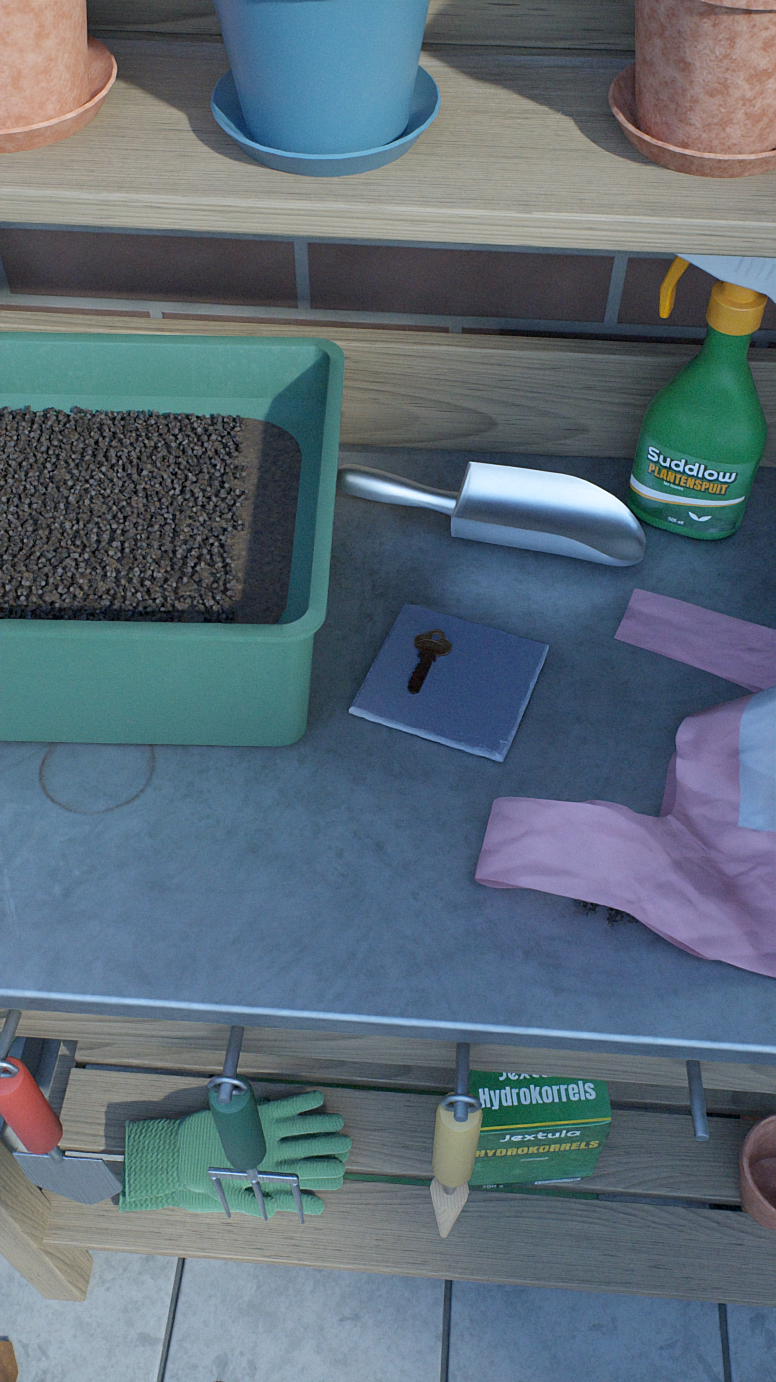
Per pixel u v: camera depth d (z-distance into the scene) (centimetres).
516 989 66.4
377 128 62.9
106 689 70.2
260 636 64.4
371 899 69.6
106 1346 133.1
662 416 80.8
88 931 68.4
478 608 82.9
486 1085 110.8
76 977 66.8
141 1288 136.5
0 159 64.5
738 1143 124.5
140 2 71.6
